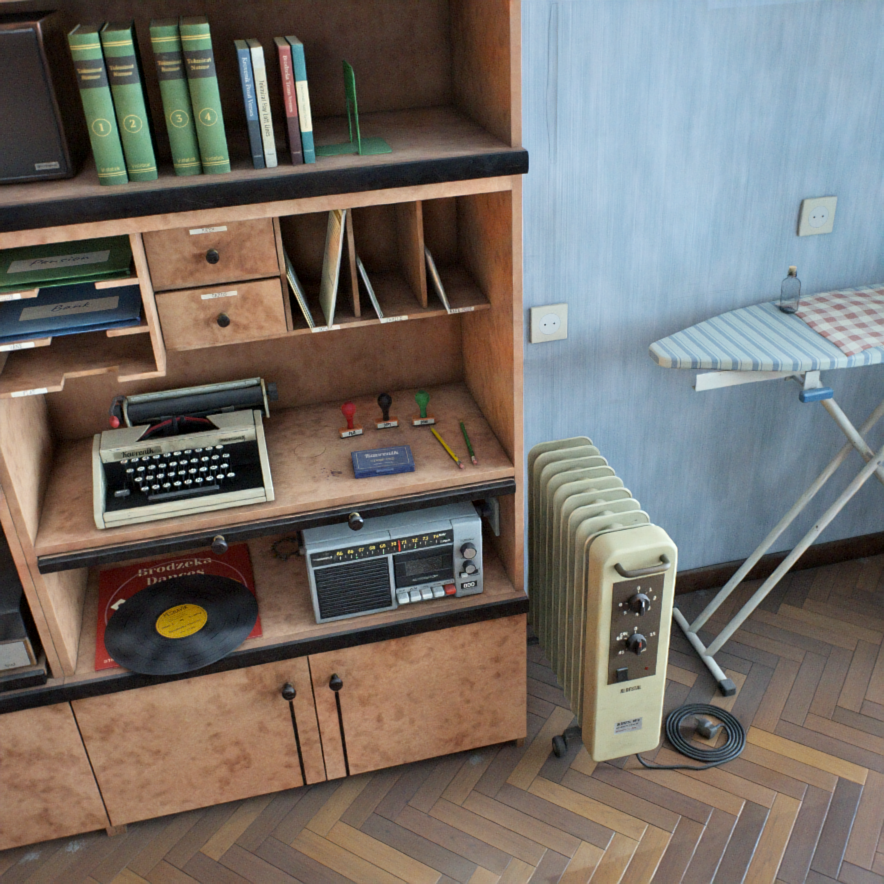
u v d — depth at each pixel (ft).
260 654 5.986
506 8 4.629
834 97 6.629
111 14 5.294
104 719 6.005
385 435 6.304
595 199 6.586
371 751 6.688
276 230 5.301
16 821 6.246
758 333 6.572
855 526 8.713
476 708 6.723
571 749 7.084
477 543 6.133
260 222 5.219
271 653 5.999
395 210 6.199
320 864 6.340
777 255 7.138
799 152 6.771
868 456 7.241
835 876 6.075
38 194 4.568
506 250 5.301
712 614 8.297
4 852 6.522
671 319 7.193
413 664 6.384
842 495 7.268
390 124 5.533
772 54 6.376
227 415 5.976
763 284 7.232
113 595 6.504
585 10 5.959
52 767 6.096
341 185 4.691
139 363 5.309
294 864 6.348
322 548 5.883
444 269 6.372
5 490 5.175
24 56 4.452
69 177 4.781
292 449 6.203
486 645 6.454
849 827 6.383
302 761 6.575
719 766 6.880
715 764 6.872
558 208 6.555
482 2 5.002
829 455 8.221
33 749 5.990
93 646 6.087
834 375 7.812
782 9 6.243
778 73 6.450
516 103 4.809
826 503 8.487
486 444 6.142
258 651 5.983
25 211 4.410
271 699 6.244
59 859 6.457
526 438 7.407
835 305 6.902
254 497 5.613
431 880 6.198
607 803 6.652
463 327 6.662
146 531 5.500
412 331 6.656
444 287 6.087
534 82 6.103
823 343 6.382
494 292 5.695
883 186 7.063
